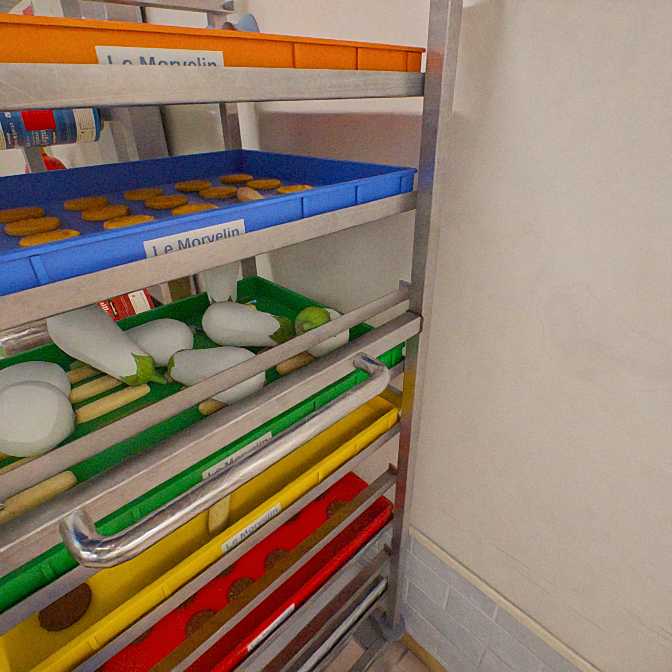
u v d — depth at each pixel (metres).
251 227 0.380
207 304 0.830
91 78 0.253
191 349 0.613
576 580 0.638
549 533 0.644
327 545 0.795
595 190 0.438
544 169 0.467
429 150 0.481
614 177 0.422
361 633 1.042
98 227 0.462
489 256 0.553
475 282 0.582
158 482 0.362
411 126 0.567
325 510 0.863
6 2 1.098
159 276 0.326
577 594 0.646
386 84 0.421
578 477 0.573
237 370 0.414
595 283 0.470
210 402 0.565
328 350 0.601
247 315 0.672
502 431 0.640
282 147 0.774
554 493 0.611
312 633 0.780
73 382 0.630
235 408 0.415
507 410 0.620
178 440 0.378
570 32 0.405
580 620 0.661
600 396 0.512
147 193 0.586
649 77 0.375
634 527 0.539
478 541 0.770
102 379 0.617
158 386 0.622
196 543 0.534
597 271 0.465
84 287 0.291
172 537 0.542
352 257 0.744
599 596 0.618
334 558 0.731
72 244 0.282
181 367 0.569
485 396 0.640
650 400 0.472
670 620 0.548
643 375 0.468
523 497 0.656
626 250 0.437
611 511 0.555
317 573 0.708
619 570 0.578
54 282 0.278
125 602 0.434
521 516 0.673
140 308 0.964
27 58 0.237
